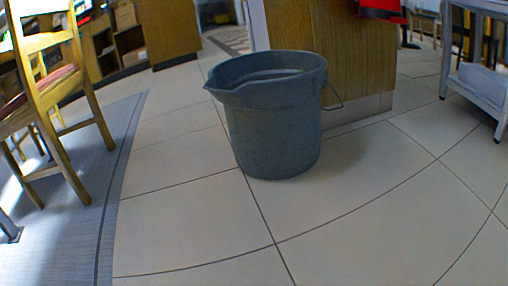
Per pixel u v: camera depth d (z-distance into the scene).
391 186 0.564
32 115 0.433
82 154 0.980
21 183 0.530
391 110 0.904
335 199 0.574
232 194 0.649
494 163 0.480
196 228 0.559
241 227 0.548
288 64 0.739
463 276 0.262
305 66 0.700
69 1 0.532
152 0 1.767
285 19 0.776
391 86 0.837
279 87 0.495
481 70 0.655
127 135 1.055
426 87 1.086
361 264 0.401
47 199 0.689
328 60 0.698
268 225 0.542
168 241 0.527
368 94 0.819
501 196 0.364
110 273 0.429
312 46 0.672
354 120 0.861
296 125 0.571
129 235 0.546
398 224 0.457
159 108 1.284
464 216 0.388
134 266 0.458
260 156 0.623
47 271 0.383
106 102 1.710
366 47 0.710
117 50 2.201
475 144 0.596
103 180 0.766
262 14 1.321
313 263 0.434
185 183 0.713
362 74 0.764
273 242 0.499
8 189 0.792
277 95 0.505
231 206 0.611
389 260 0.386
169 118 1.140
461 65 0.747
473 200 0.412
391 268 0.367
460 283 0.253
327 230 0.499
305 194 0.608
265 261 0.459
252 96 0.510
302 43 0.727
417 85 1.117
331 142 0.781
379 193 0.555
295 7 0.669
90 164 0.882
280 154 0.608
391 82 0.827
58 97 0.549
